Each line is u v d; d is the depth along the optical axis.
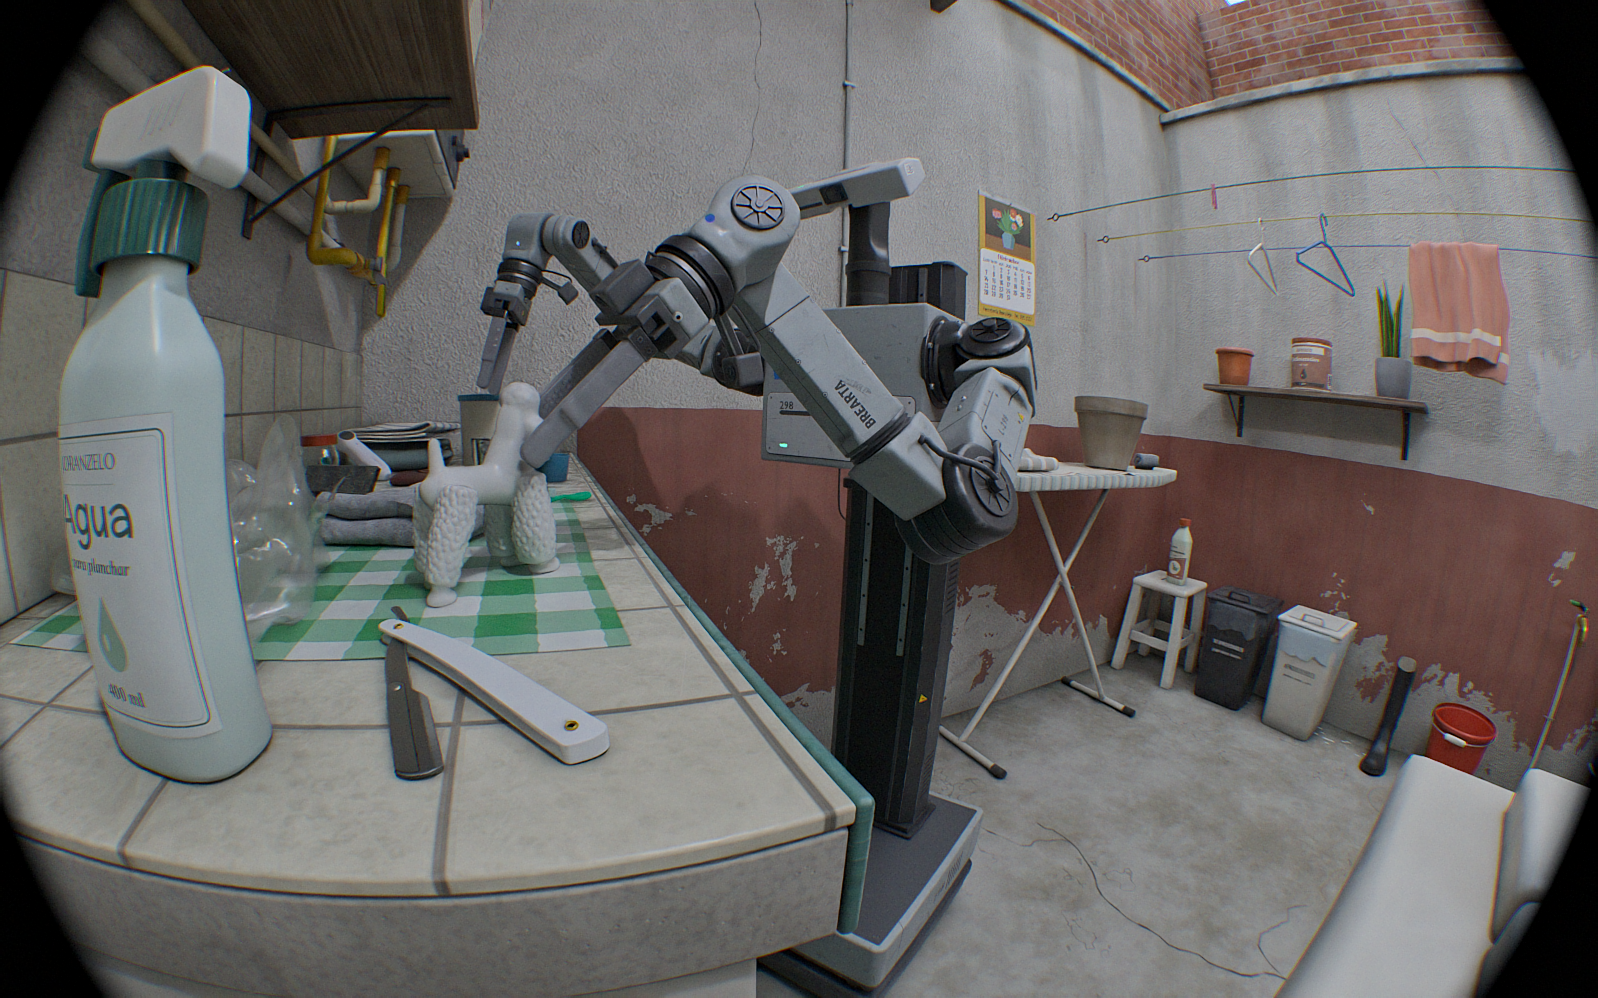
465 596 0.308
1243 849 1.029
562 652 0.252
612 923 0.131
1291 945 0.683
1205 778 1.366
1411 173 1.030
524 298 0.751
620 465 1.310
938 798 1.077
